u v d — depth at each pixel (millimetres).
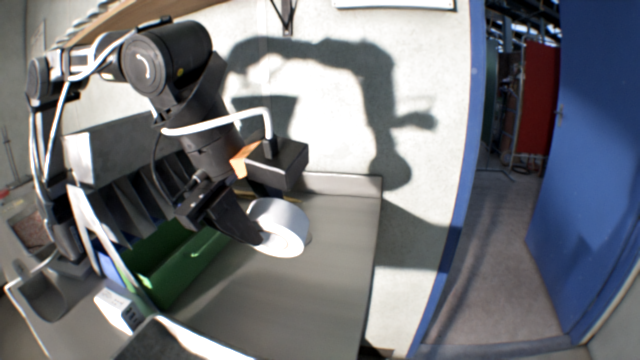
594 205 749
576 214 901
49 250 367
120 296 254
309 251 453
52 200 310
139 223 323
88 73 175
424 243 664
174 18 594
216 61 216
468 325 994
